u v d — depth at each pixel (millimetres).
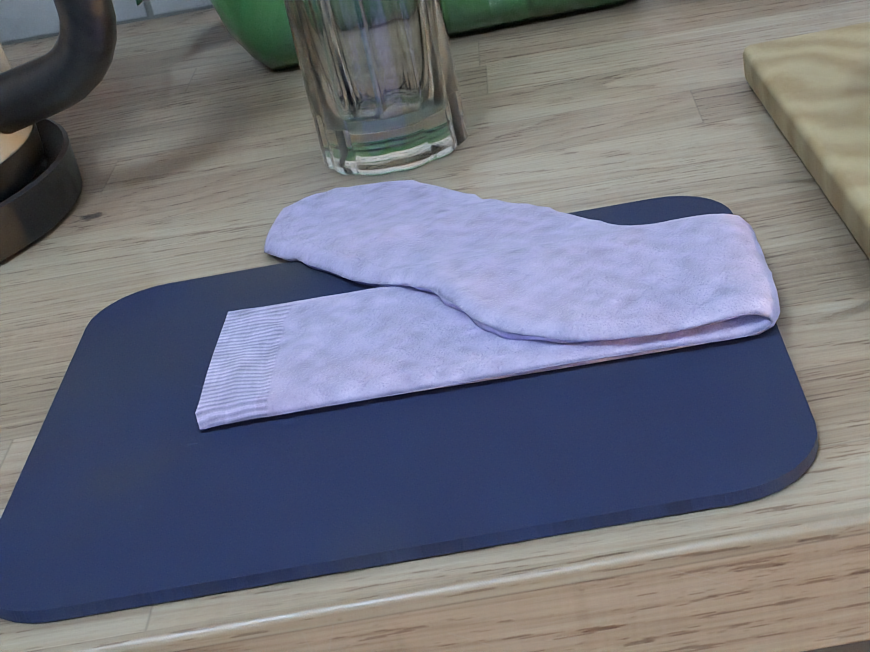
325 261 569
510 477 434
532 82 736
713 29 761
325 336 515
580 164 638
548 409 463
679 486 417
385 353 497
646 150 640
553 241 543
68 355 559
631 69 729
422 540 415
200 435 483
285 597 410
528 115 698
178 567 422
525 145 666
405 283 533
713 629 413
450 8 796
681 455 430
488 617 407
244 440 476
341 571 415
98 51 632
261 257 607
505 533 413
